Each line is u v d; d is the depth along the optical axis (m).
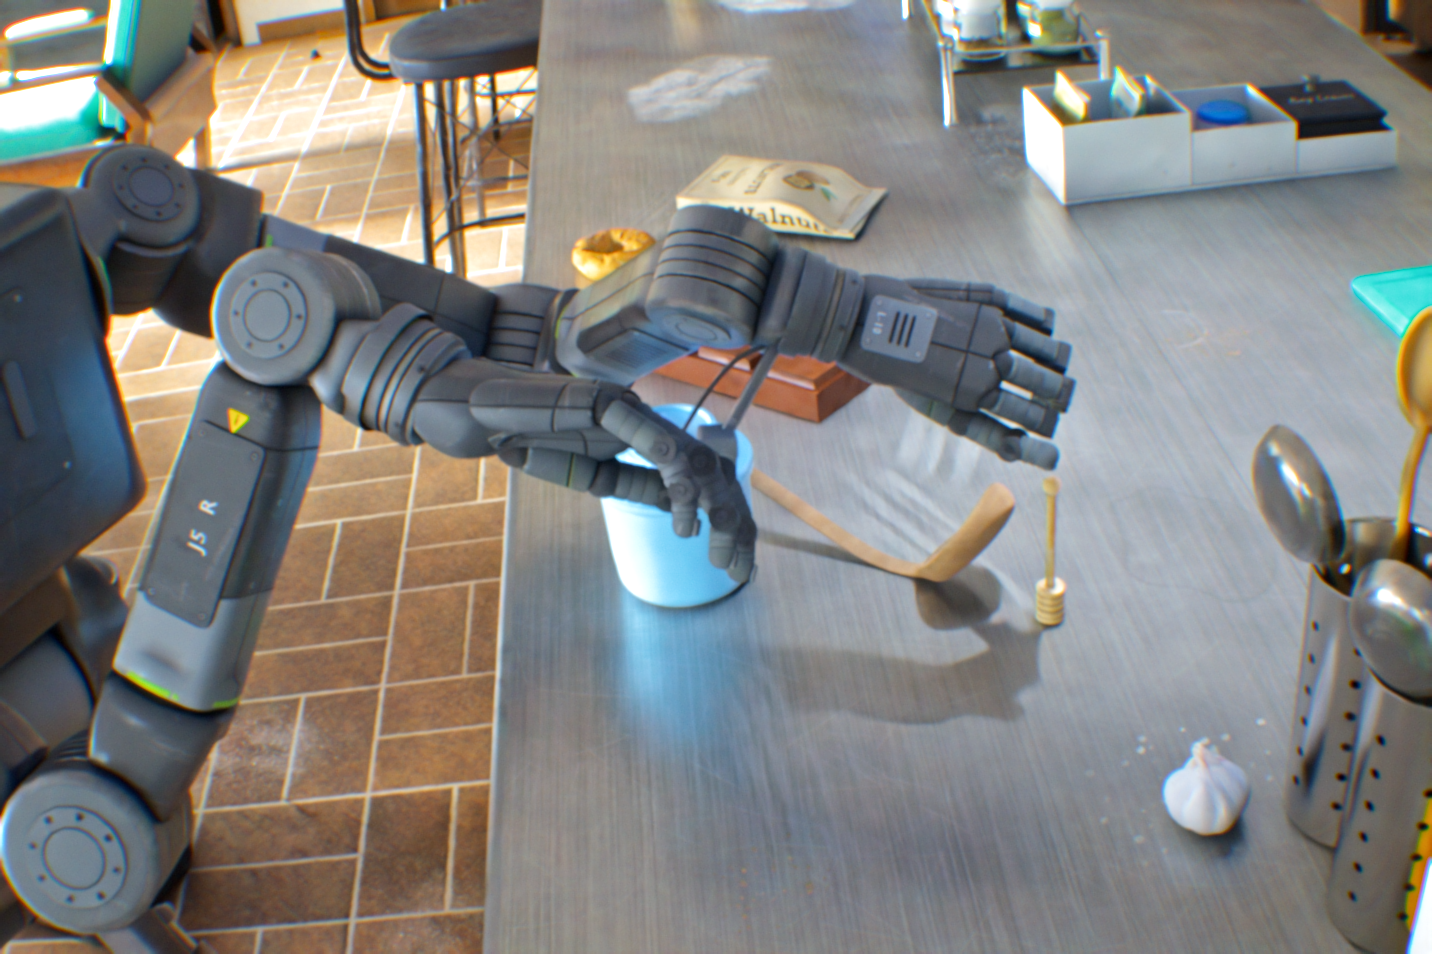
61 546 1.098
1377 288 1.490
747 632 1.183
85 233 1.085
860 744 1.068
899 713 1.089
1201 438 1.324
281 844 2.430
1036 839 0.974
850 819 1.010
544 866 1.007
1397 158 1.777
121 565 3.153
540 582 1.266
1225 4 2.320
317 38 6.263
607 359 1.171
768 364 1.039
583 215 1.868
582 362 1.197
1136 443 1.330
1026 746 1.045
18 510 1.056
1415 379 0.887
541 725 1.122
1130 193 1.741
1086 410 1.383
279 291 0.815
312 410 0.865
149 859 0.852
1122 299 1.546
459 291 1.261
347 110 5.394
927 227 1.732
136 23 4.236
